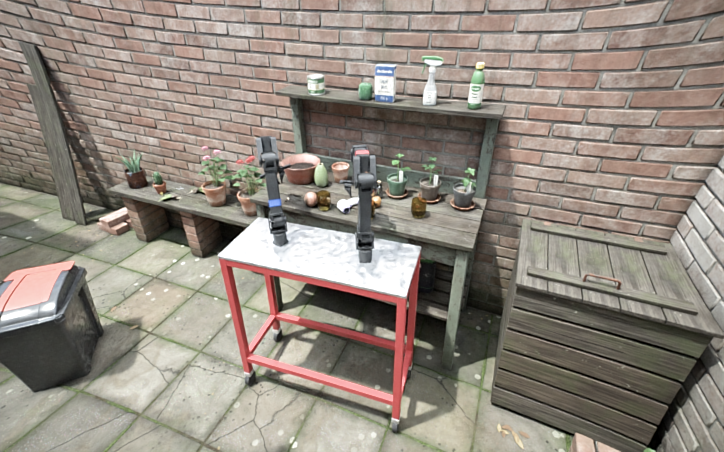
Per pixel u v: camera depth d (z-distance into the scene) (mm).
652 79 1698
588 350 1641
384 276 1575
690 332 1454
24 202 3897
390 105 1981
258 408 2024
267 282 2156
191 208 2828
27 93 3400
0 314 1966
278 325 2330
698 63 1643
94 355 2345
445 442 1870
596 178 1940
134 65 2801
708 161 1768
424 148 2208
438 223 1924
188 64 2610
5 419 2091
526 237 1884
